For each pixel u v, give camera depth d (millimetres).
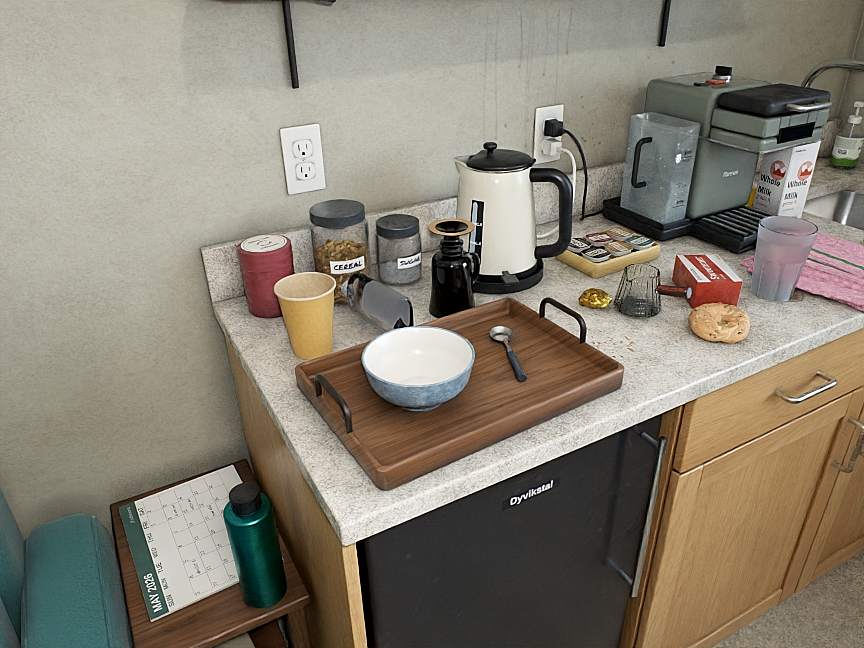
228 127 1071
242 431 1332
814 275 1161
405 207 1279
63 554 1078
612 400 890
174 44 984
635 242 1267
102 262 1066
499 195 1105
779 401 1103
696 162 1312
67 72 934
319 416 875
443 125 1258
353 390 909
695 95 1274
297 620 1071
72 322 1083
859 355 1177
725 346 1001
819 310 1090
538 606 1069
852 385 1216
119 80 969
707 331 1004
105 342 1123
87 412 1160
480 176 1103
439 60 1198
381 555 832
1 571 1007
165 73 994
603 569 1120
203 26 992
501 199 1108
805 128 1215
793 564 1463
